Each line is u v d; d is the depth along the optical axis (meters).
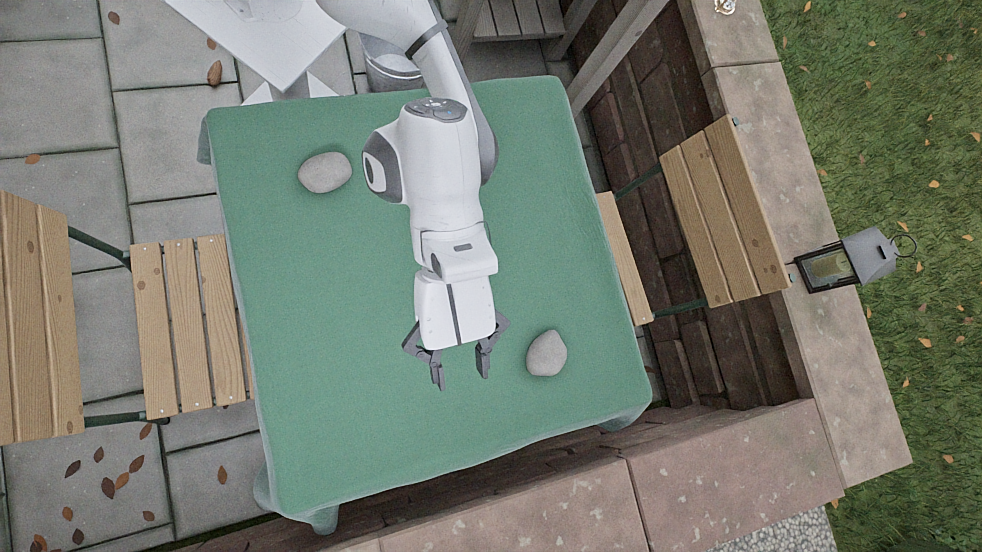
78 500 1.493
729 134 1.226
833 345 1.367
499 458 1.690
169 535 1.532
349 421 1.016
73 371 0.973
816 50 2.590
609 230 1.580
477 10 1.756
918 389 2.361
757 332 1.520
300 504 0.960
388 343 1.062
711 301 1.356
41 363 0.903
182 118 1.761
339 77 1.928
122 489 1.524
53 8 1.724
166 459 1.567
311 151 1.096
